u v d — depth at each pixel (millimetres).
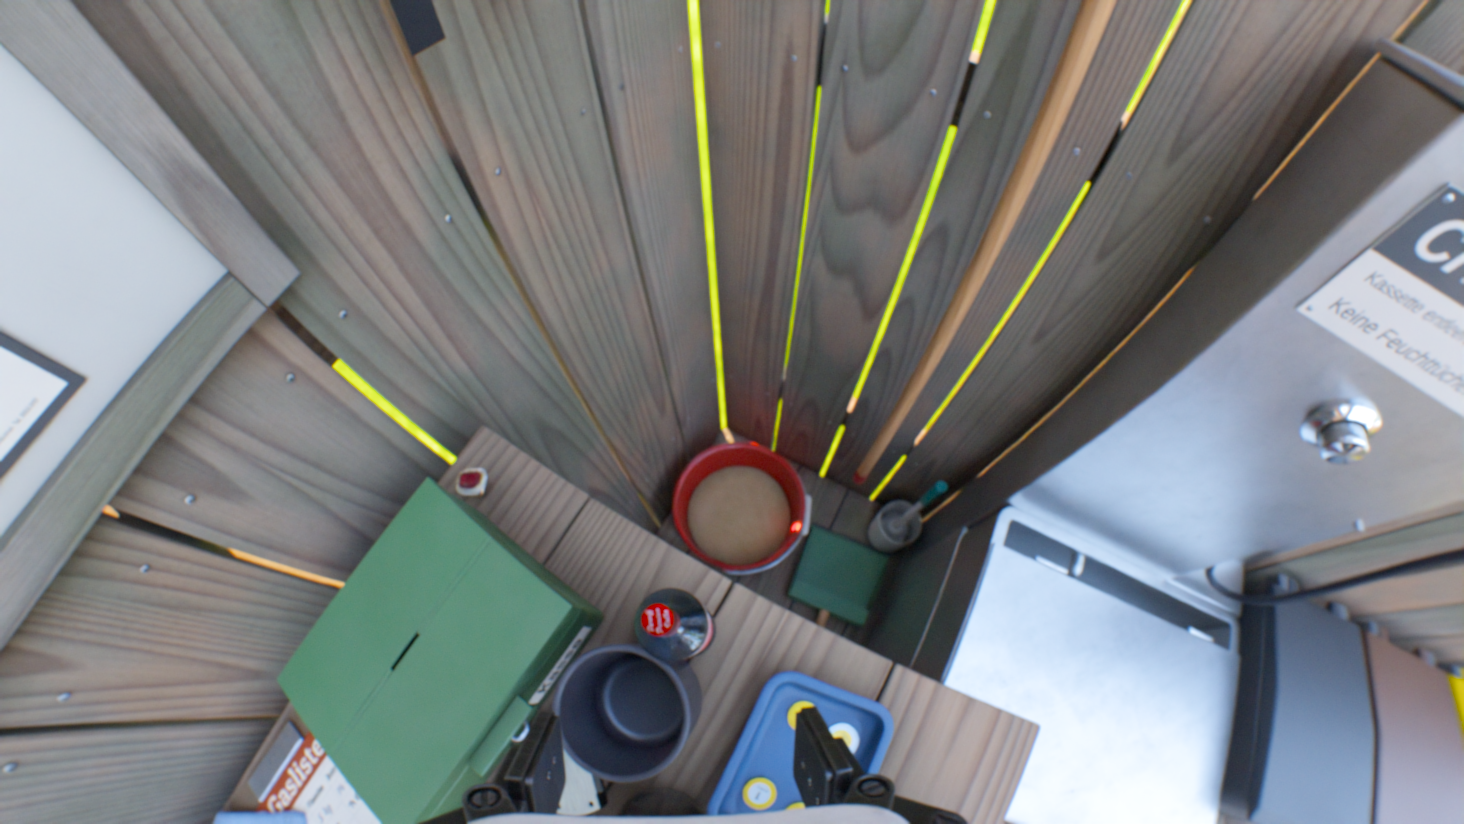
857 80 441
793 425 1163
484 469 401
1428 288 155
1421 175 129
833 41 417
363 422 331
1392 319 181
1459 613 346
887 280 651
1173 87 270
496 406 483
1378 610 455
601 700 293
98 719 156
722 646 324
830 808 79
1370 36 152
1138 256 405
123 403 143
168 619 200
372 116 236
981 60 357
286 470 274
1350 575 459
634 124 478
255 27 148
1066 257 463
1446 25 119
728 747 286
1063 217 431
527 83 333
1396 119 138
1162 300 420
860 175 538
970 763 267
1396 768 308
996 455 823
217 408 212
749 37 456
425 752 213
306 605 319
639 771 212
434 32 205
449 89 276
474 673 241
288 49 169
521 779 96
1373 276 177
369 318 303
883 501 1245
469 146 317
